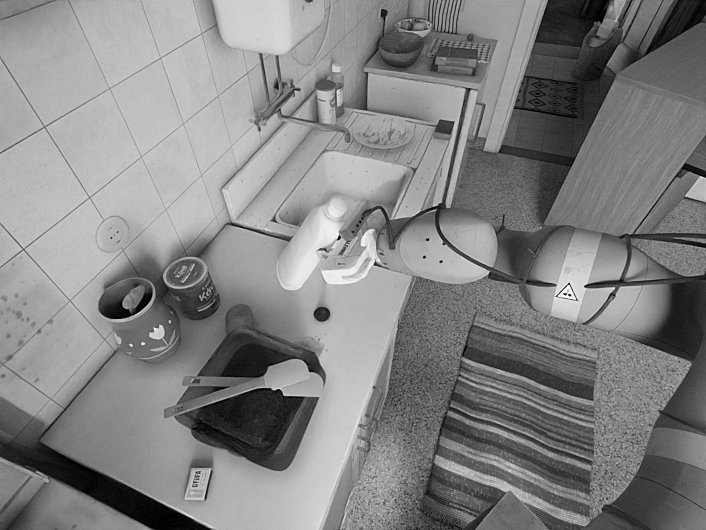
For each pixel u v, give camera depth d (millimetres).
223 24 949
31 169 678
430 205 1828
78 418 859
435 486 1520
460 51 1882
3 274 682
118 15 749
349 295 1064
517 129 3188
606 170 1901
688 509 394
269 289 1081
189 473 785
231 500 753
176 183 1007
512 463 1573
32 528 743
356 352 952
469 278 638
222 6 919
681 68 1694
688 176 1852
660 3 3259
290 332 991
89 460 804
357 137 1541
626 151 1797
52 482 793
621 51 3694
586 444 1614
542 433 1646
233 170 1221
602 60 3585
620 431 1653
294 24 939
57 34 661
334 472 782
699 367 450
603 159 1887
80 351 873
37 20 629
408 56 1879
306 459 798
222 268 1133
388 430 1665
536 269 573
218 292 1077
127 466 795
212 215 1183
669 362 1852
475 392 1763
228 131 1147
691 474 409
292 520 731
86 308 857
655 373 1817
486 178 2778
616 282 515
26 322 742
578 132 3144
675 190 1840
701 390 438
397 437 1646
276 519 732
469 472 1553
